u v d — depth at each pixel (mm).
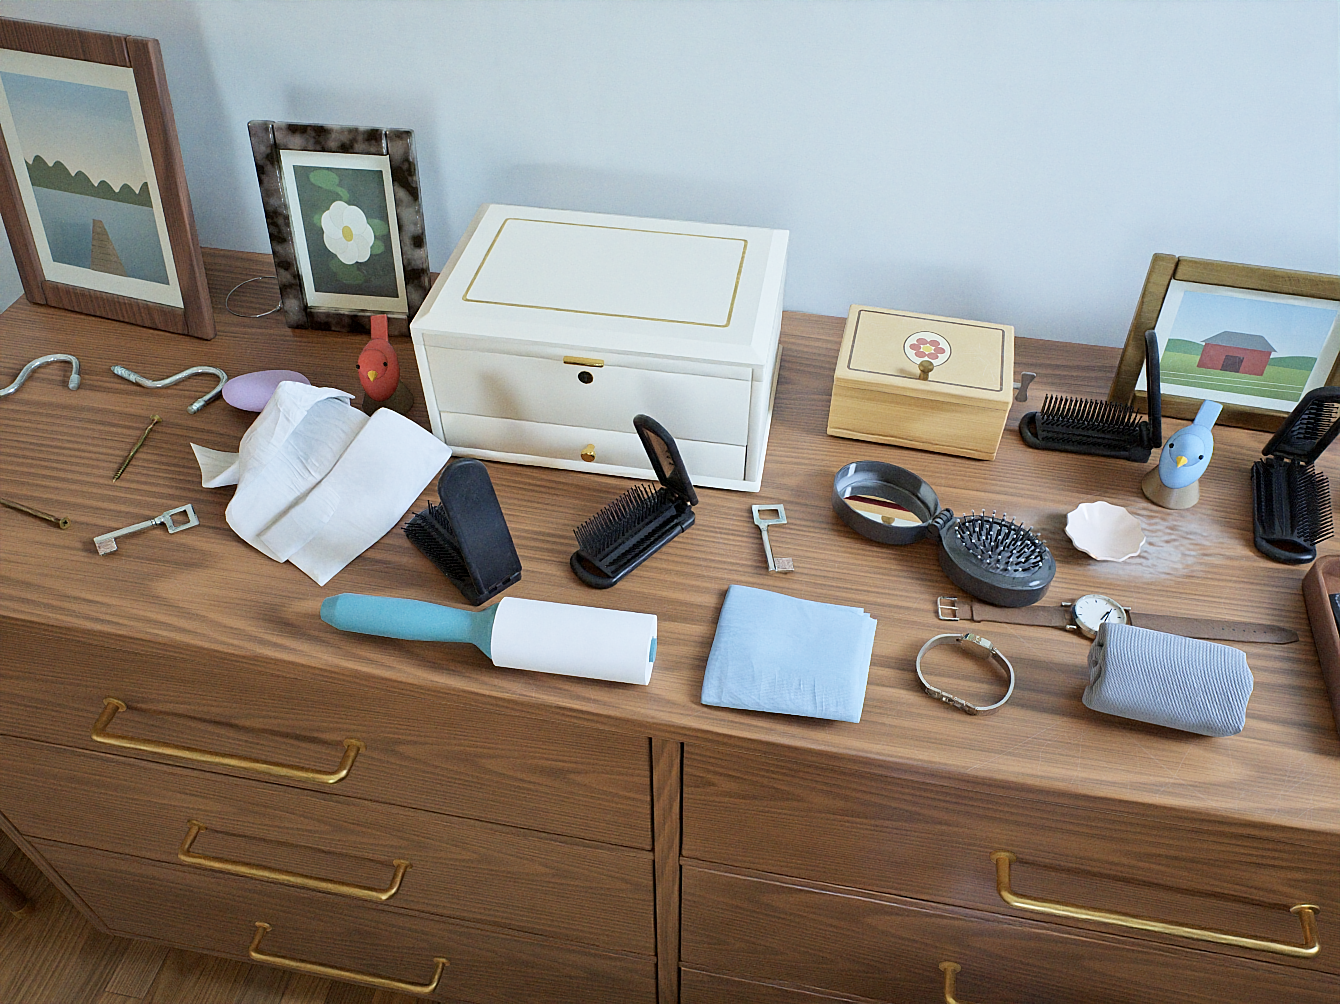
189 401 897
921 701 685
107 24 920
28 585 752
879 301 971
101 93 857
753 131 878
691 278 794
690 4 815
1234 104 792
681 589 751
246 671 752
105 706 832
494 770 787
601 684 694
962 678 697
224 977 1356
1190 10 753
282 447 815
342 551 773
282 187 892
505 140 927
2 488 822
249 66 923
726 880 843
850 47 815
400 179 875
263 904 1080
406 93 913
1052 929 799
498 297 776
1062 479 831
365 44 888
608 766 751
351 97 925
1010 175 863
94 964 1367
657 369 749
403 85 908
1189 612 737
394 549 778
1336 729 670
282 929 1122
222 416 883
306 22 884
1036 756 656
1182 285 827
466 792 820
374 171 881
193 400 898
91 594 747
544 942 1010
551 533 789
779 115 864
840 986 951
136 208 908
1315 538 764
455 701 704
